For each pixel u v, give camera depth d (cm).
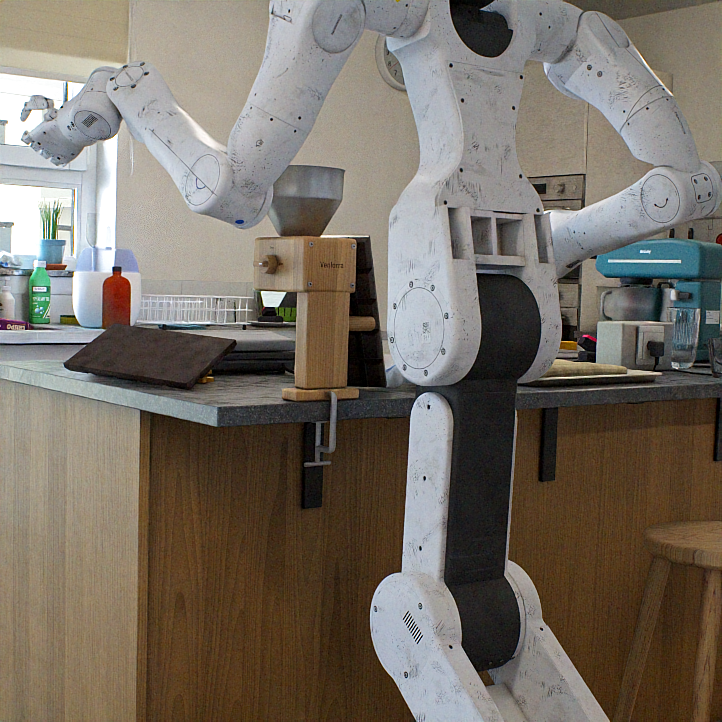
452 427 162.4
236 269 483.6
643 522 277.9
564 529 261.2
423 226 160.1
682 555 207.0
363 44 515.0
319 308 181.1
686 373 269.2
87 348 209.4
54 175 450.9
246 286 486.3
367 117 519.0
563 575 262.1
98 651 207.4
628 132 172.3
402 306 164.1
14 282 425.9
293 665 218.4
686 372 264.6
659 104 169.9
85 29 434.5
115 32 441.9
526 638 168.5
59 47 428.8
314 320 180.7
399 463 230.7
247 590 211.1
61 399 217.8
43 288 425.2
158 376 195.7
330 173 183.0
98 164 460.1
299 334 181.8
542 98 533.2
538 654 166.5
